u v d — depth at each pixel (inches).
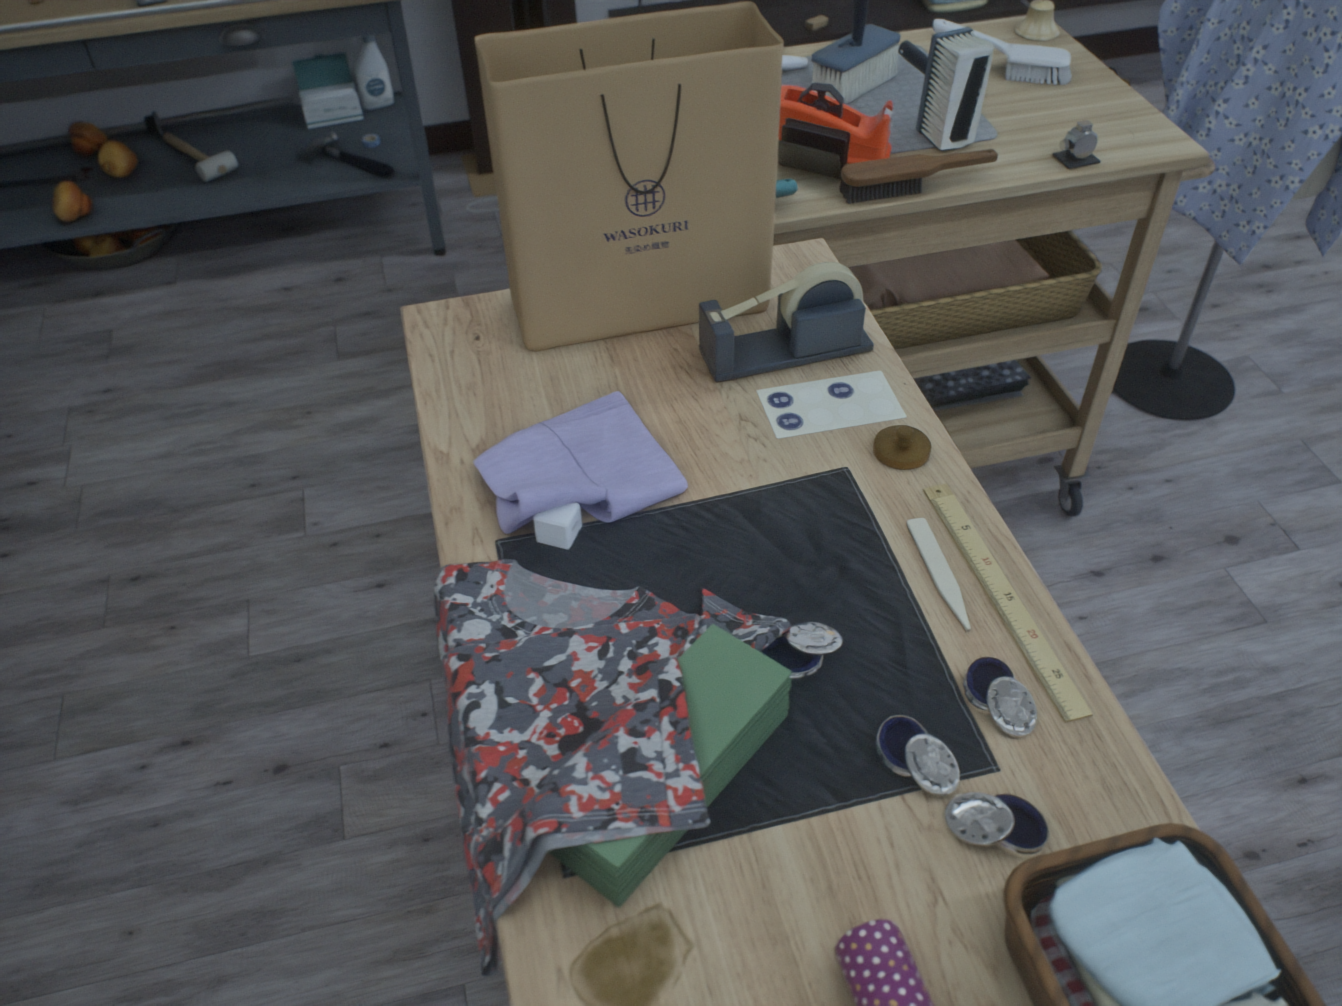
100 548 97.38
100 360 115.39
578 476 50.21
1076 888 34.57
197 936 73.51
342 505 100.39
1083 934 33.53
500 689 43.30
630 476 50.14
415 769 81.80
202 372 113.71
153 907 74.93
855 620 45.45
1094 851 35.55
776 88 50.96
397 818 79.12
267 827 78.82
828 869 38.19
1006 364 96.89
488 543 48.77
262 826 78.88
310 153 123.37
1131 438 104.36
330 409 109.39
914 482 50.82
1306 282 120.60
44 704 86.30
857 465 51.64
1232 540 95.46
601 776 37.60
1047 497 99.36
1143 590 91.91
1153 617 89.99
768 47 49.52
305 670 88.05
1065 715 42.07
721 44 53.95
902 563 47.52
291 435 106.91
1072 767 40.69
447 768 81.80
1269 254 124.30
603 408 54.13
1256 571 93.05
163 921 74.25
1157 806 39.55
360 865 76.73
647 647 44.17
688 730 38.48
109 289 124.03
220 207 117.36
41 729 84.74
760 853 38.64
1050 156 74.15
